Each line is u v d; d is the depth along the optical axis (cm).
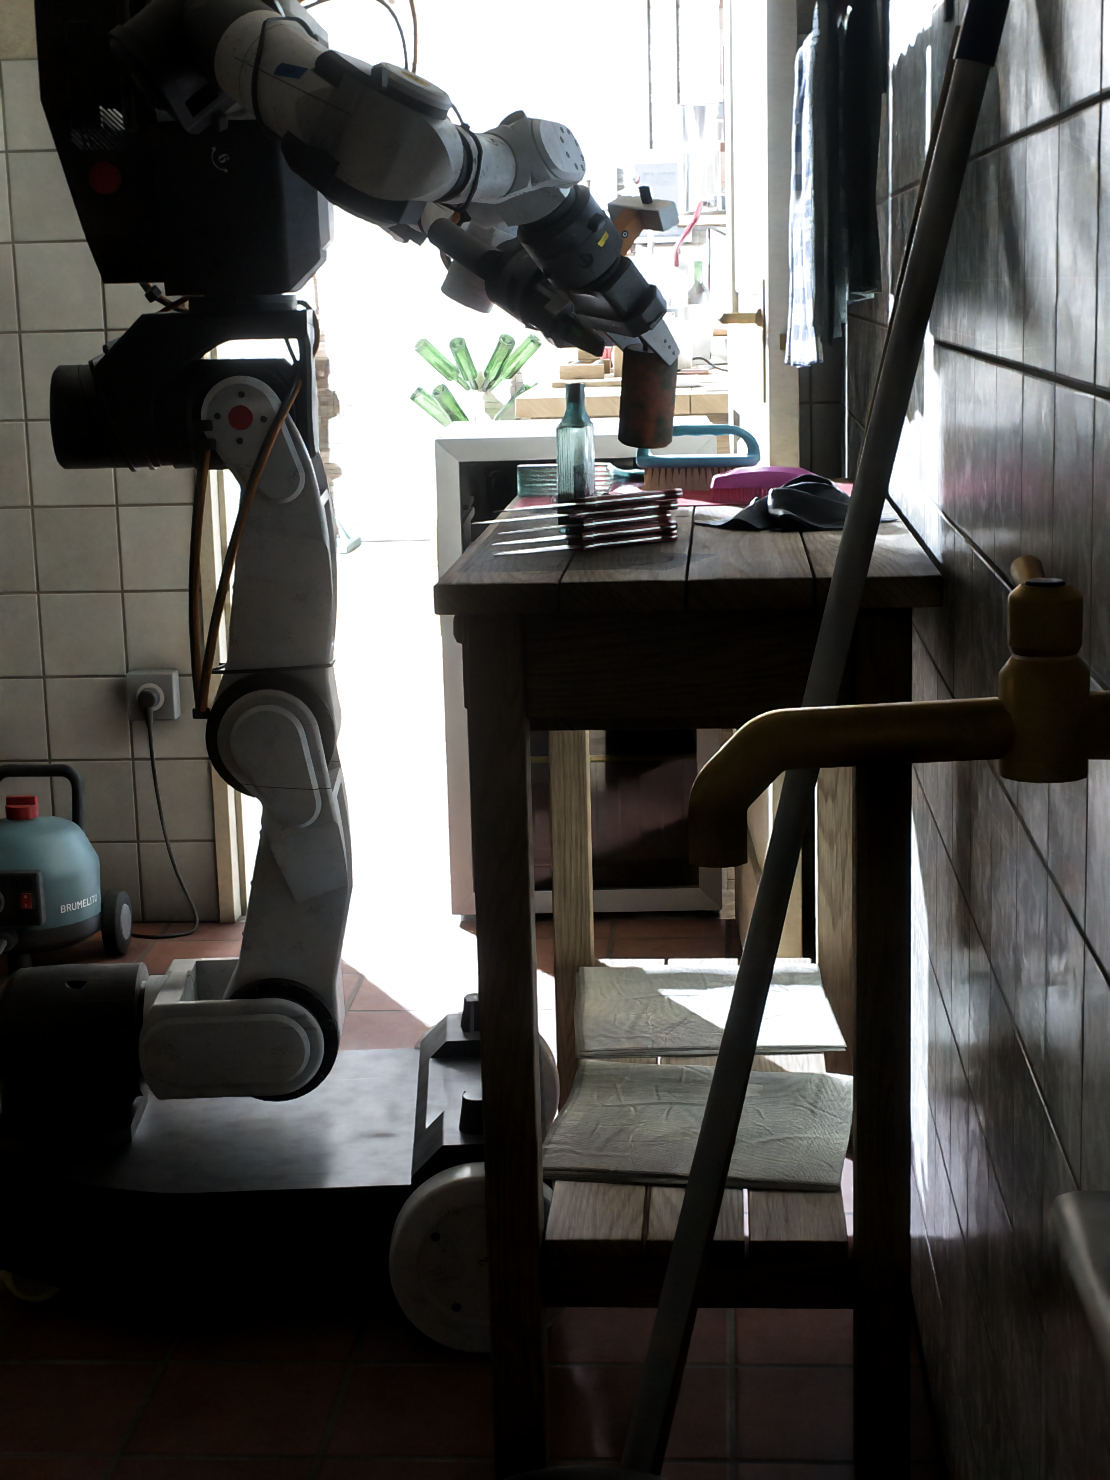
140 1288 251.7
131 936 409.9
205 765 412.2
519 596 201.4
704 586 200.1
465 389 1013.3
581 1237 216.8
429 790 521.7
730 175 375.0
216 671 254.8
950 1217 211.4
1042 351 143.3
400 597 843.9
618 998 286.7
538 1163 214.5
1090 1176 128.2
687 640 205.0
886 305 279.4
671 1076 254.2
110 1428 233.1
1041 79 142.4
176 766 412.6
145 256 243.0
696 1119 245.2
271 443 243.6
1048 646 83.7
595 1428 230.4
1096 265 122.3
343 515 1027.7
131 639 408.6
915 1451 224.3
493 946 210.2
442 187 212.8
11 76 391.1
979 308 178.2
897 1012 208.8
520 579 203.2
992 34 148.9
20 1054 261.2
